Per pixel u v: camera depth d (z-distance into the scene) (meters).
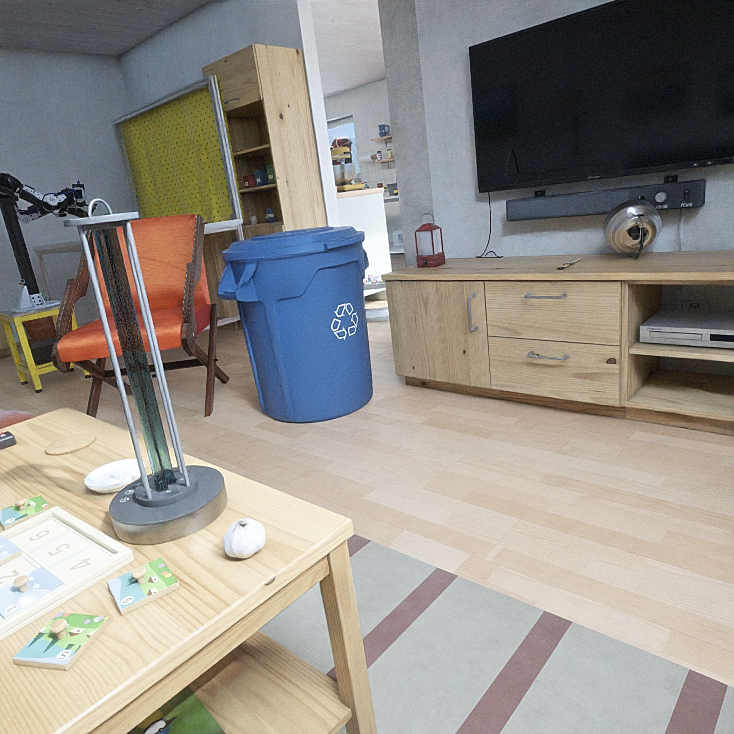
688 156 1.819
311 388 2.204
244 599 0.611
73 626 0.587
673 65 1.772
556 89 2.027
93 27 4.373
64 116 4.899
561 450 1.770
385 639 1.105
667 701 0.898
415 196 2.660
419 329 2.326
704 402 1.766
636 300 1.819
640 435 1.797
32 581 0.664
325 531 0.713
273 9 3.776
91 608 0.625
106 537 0.736
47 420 1.296
